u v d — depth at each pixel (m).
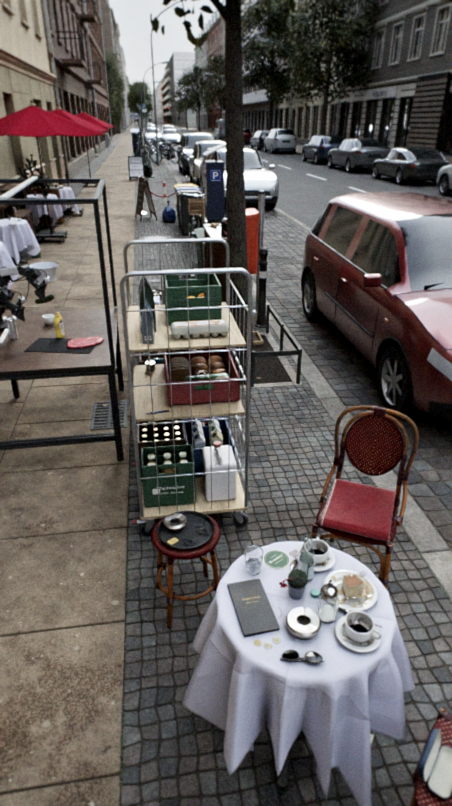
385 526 2.601
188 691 2.022
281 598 1.945
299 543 2.194
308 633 1.768
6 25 13.888
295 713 1.729
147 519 3.194
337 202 6.291
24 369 3.626
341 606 1.887
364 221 5.462
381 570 2.669
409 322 4.265
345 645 1.752
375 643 1.760
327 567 2.053
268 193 14.815
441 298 4.432
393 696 1.828
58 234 11.310
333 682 1.660
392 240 4.873
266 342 6.242
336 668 1.695
